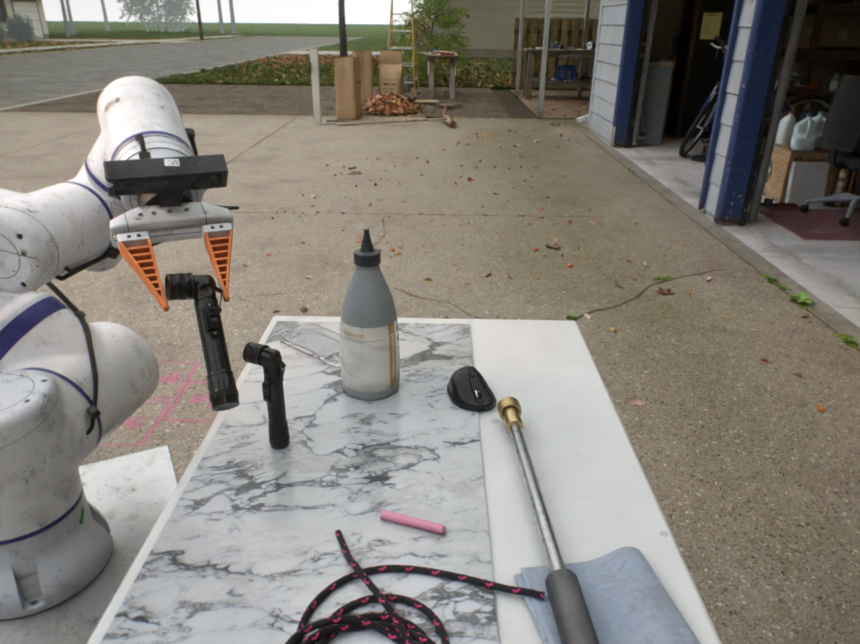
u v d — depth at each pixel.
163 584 0.685
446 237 4.299
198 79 14.494
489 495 0.824
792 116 5.255
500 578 0.701
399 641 0.618
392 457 0.889
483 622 0.646
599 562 0.709
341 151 7.097
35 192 0.772
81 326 1.009
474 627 0.641
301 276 3.615
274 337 1.222
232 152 6.976
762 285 3.564
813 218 4.791
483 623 0.645
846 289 3.523
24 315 0.957
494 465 0.880
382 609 0.659
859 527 1.848
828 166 5.055
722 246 4.186
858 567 1.711
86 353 0.982
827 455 2.157
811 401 2.466
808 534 1.820
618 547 0.744
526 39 13.410
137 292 3.379
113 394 0.980
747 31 4.271
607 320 3.121
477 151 7.183
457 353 1.171
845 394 2.516
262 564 0.712
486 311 3.203
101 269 0.913
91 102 10.993
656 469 2.079
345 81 9.145
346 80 9.136
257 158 6.687
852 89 4.449
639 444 2.202
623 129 7.384
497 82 14.795
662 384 2.571
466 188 5.575
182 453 2.130
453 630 0.637
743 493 1.977
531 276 3.653
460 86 14.484
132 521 1.041
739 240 4.307
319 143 7.545
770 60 4.163
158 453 1.204
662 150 7.363
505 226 4.546
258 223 4.549
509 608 0.665
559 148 7.411
